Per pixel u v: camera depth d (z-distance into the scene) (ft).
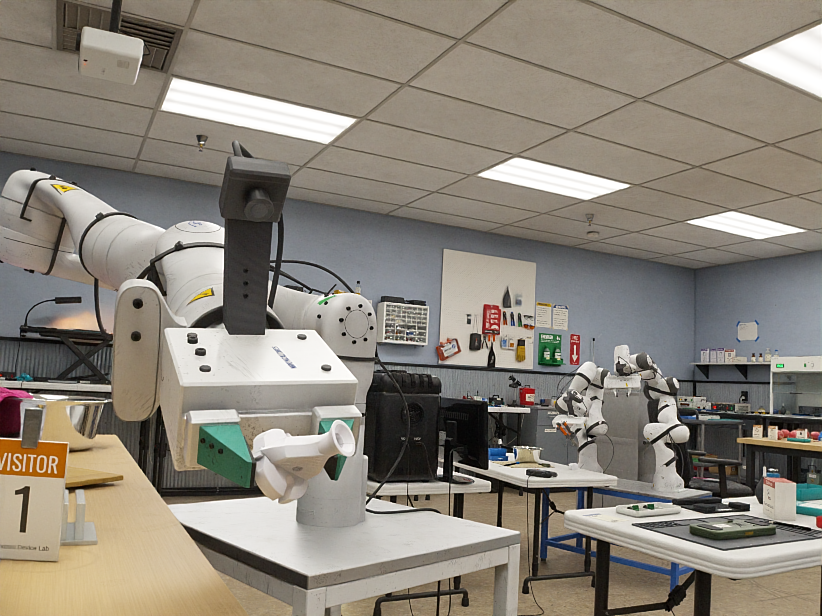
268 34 10.995
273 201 1.334
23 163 17.847
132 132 15.875
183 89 13.289
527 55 11.306
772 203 19.068
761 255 26.205
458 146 15.915
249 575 2.557
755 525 5.626
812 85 11.641
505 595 3.077
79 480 2.532
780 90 11.955
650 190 18.551
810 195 18.078
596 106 13.213
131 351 1.353
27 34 11.177
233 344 1.291
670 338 28.765
